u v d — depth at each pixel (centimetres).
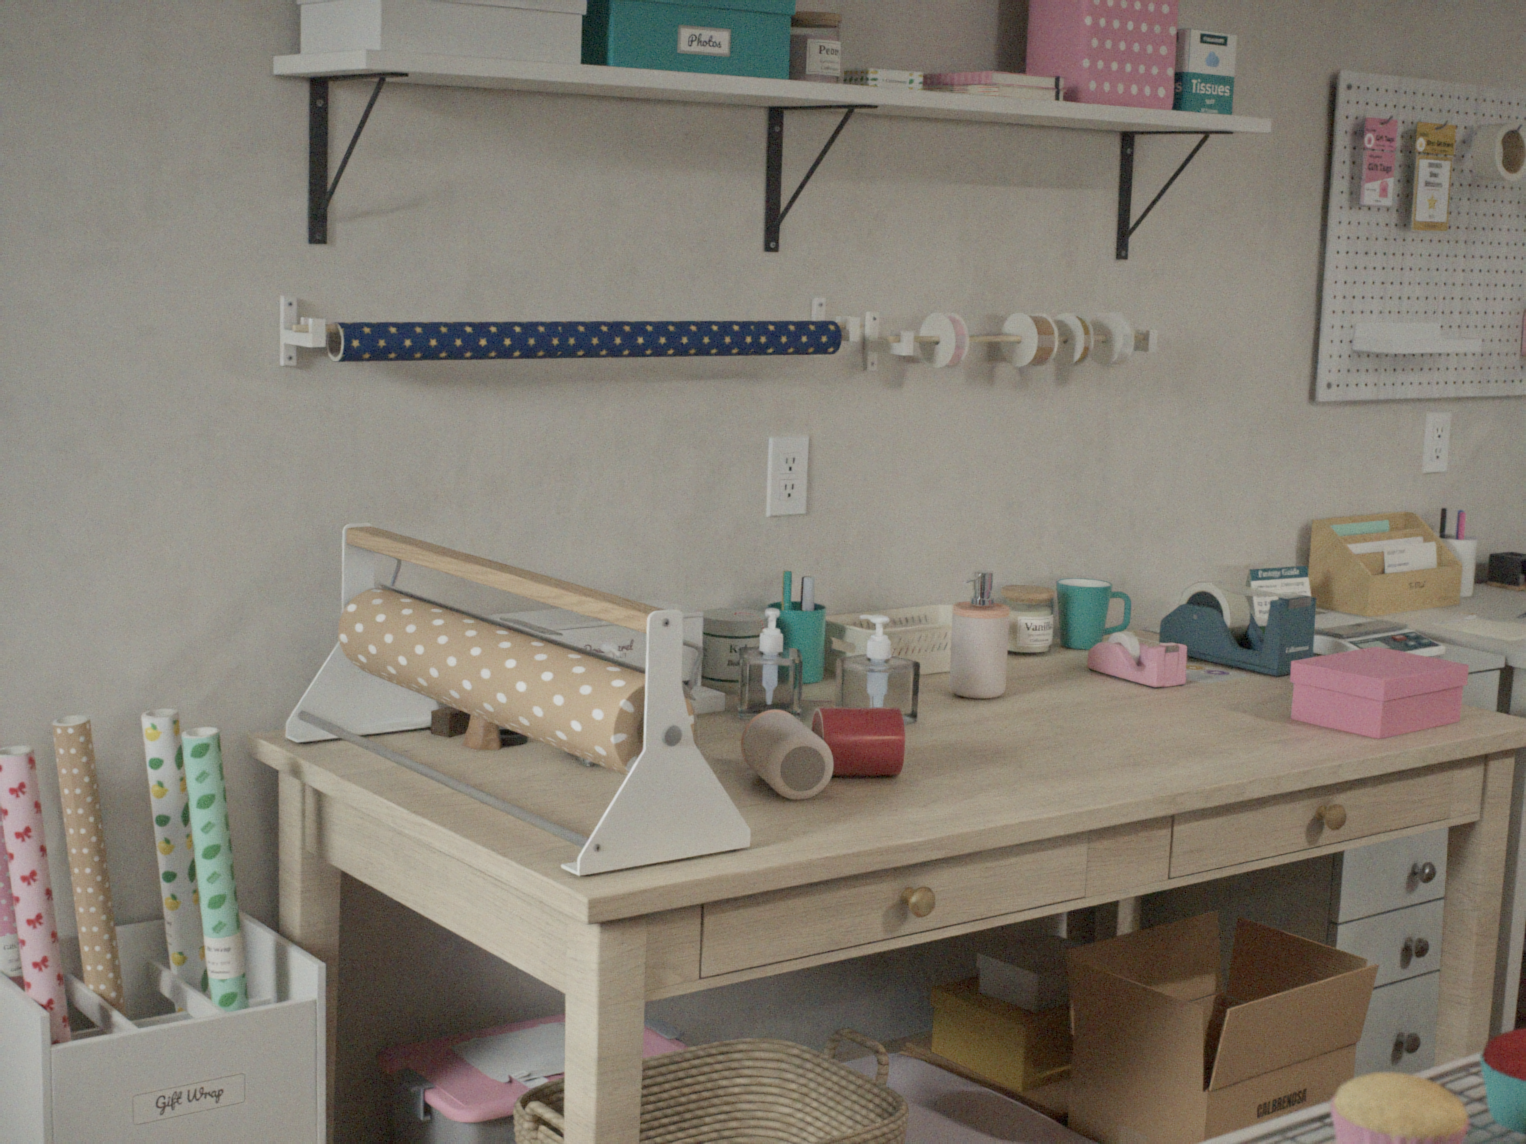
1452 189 404.5
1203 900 366.8
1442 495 419.4
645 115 303.8
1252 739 295.5
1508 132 399.7
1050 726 299.3
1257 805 281.2
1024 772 274.0
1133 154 358.1
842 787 264.0
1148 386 368.6
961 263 340.8
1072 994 308.9
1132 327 348.9
